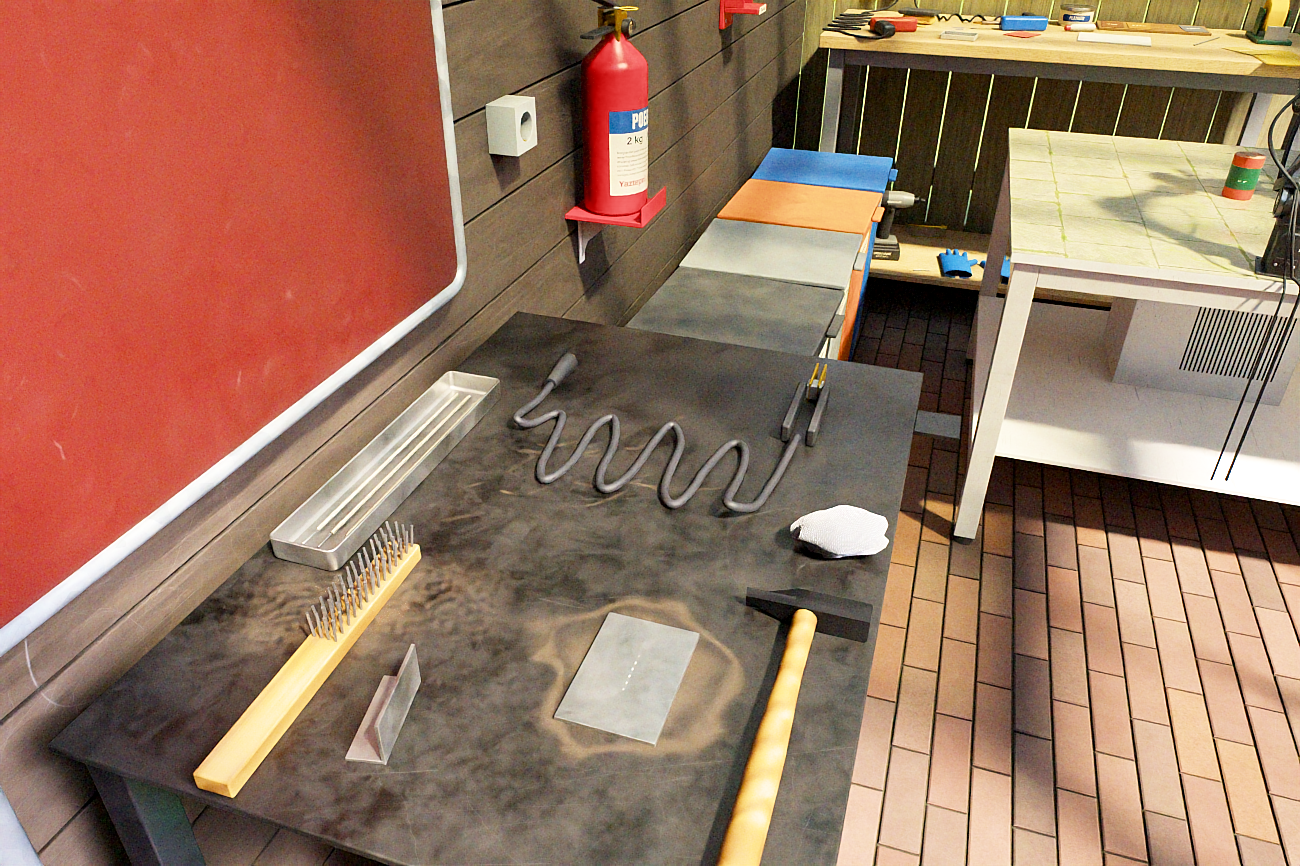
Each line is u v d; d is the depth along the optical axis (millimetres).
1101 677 1850
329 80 895
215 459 836
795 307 1939
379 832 626
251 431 875
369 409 1124
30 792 752
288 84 842
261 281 853
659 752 683
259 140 820
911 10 3015
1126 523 2276
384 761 670
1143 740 1720
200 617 799
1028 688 1825
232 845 1016
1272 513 2315
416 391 1222
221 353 821
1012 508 2326
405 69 1011
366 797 649
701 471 976
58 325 662
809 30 3405
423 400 1077
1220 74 2611
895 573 2113
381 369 1134
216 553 912
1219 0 2980
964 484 2131
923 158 3501
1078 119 3272
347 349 998
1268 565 2146
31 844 692
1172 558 2174
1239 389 2296
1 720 721
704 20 2181
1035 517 2293
